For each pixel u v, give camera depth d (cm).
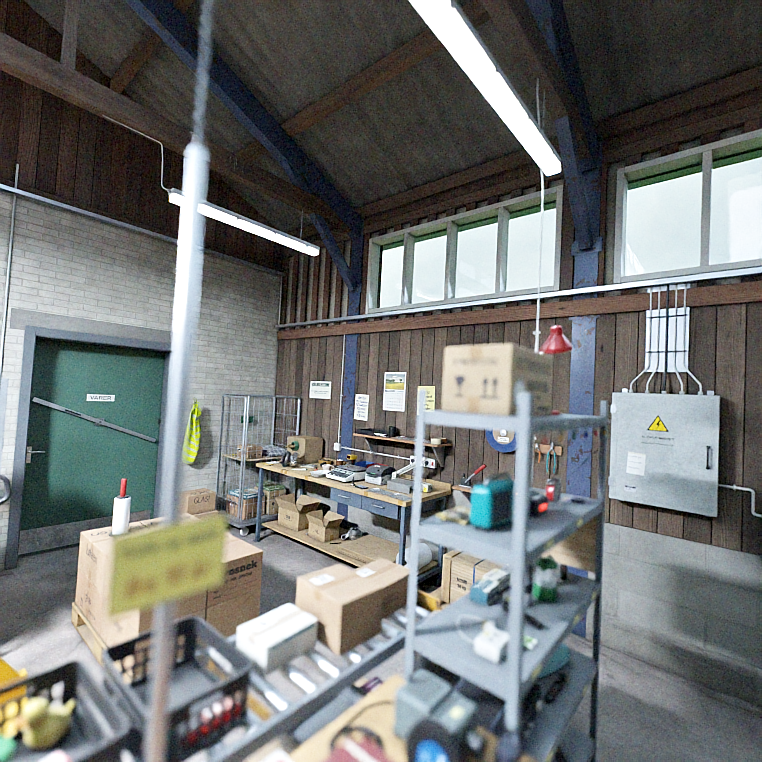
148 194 462.3
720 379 271.6
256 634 152.1
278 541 480.6
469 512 166.2
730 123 276.2
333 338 519.0
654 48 275.0
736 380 266.4
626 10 264.1
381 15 304.7
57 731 112.6
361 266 494.6
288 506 467.2
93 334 422.0
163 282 474.0
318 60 349.8
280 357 589.2
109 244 432.5
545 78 244.2
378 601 174.2
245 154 460.7
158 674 79.5
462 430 392.8
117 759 98.8
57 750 112.0
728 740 222.7
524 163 364.7
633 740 219.4
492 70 190.0
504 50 302.1
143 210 458.7
